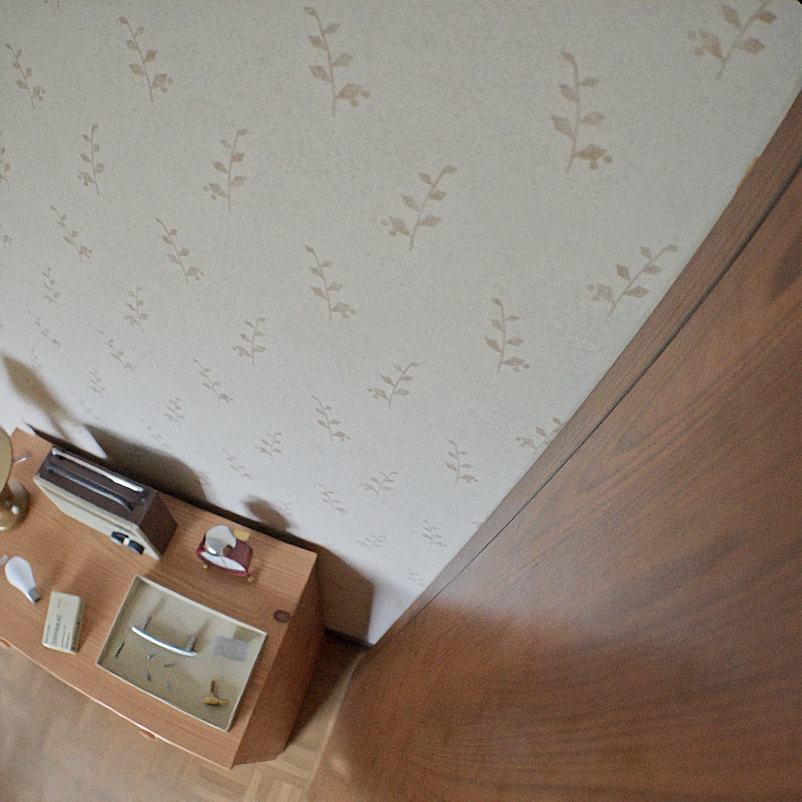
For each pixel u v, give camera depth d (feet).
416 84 0.909
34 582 2.905
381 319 1.548
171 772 4.594
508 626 1.166
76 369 2.454
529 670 0.931
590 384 1.480
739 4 0.507
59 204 1.463
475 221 1.168
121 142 1.197
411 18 0.777
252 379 2.024
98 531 3.136
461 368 1.614
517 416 1.711
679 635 0.527
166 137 1.162
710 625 0.477
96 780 4.392
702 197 0.891
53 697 4.757
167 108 1.078
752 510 0.476
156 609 2.937
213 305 1.720
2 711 4.532
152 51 0.926
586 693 0.683
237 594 3.054
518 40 0.760
